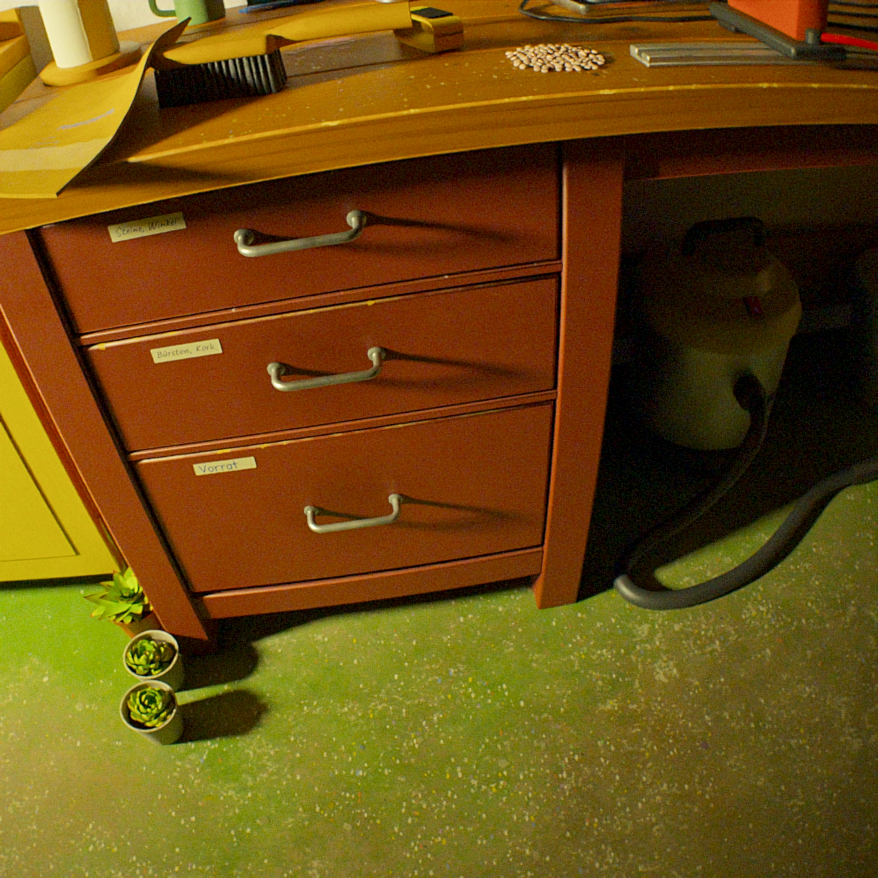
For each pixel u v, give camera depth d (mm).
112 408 881
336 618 1237
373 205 729
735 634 1042
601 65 654
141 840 966
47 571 1258
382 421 902
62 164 646
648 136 685
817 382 1419
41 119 786
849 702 879
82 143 670
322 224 741
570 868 827
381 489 978
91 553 1225
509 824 902
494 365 855
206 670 1195
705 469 1318
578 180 707
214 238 747
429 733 1043
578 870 821
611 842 841
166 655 1134
